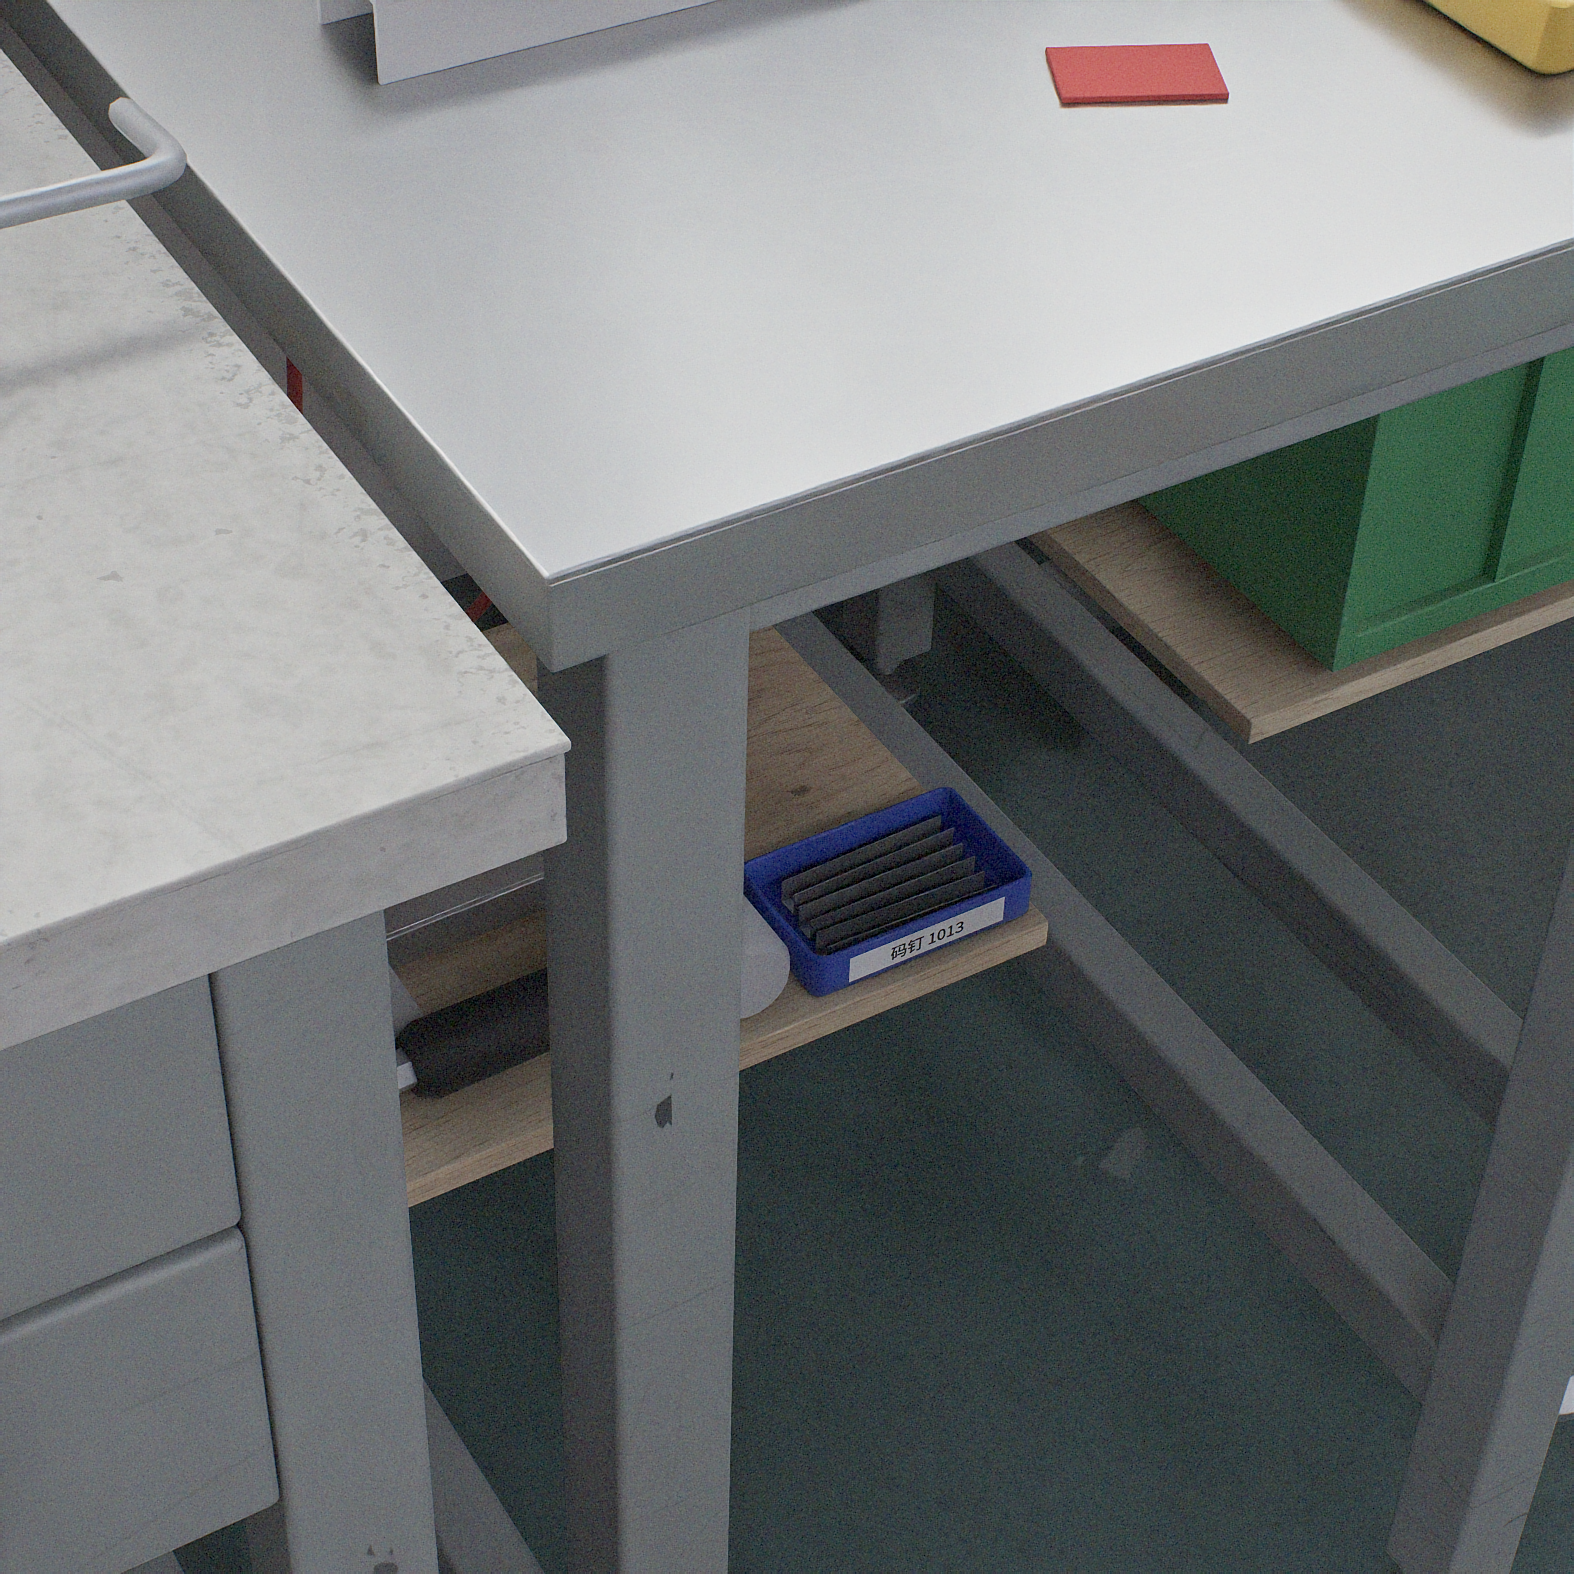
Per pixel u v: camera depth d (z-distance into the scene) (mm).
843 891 1427
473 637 637
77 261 742
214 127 792
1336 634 1549
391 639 636
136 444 686
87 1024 629
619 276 744
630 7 838
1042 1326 1494
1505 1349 1221
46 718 614
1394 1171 1575
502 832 620
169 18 836
